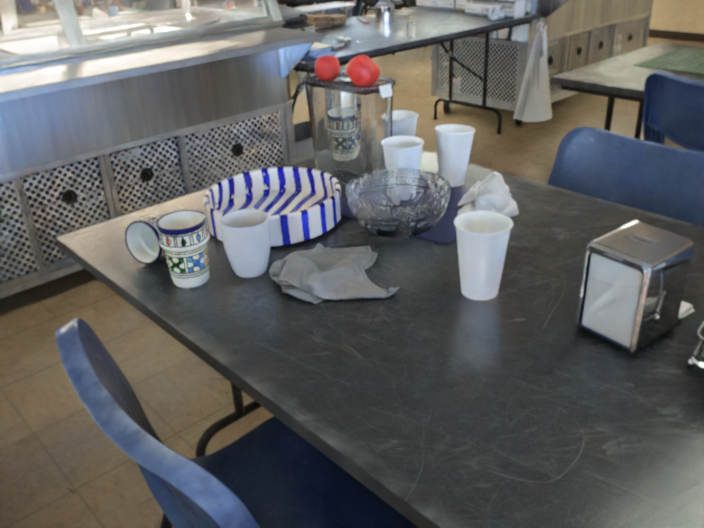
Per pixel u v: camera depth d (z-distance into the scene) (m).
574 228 1.298
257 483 1.140
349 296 1.086
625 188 1.553
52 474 1.788
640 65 2.569
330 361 0.943
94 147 2.465
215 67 2.703
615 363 0.911
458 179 1.504
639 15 4.956
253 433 1.226
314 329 1.018
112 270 1.220
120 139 2.524
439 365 0.924
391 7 3.825
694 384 0.864
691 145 2.137
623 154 1.547
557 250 1.218
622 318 0.920
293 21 3.332
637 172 1.529
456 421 0.821
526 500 0.706
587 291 0.956
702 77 2.366
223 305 1.092
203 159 2.814
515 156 3.930
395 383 0.892
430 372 0.911
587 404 0.839
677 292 0.936
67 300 2.625
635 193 1.537
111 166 2.561
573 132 1.610
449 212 1.382
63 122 2.360
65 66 2.254
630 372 0.892
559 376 0.891
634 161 1.531
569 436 0.789
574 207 1.388
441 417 0.829
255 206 1.435
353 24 3.868
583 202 1.410
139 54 2.401
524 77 4.047
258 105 2.903
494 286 1.065
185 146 2.730
